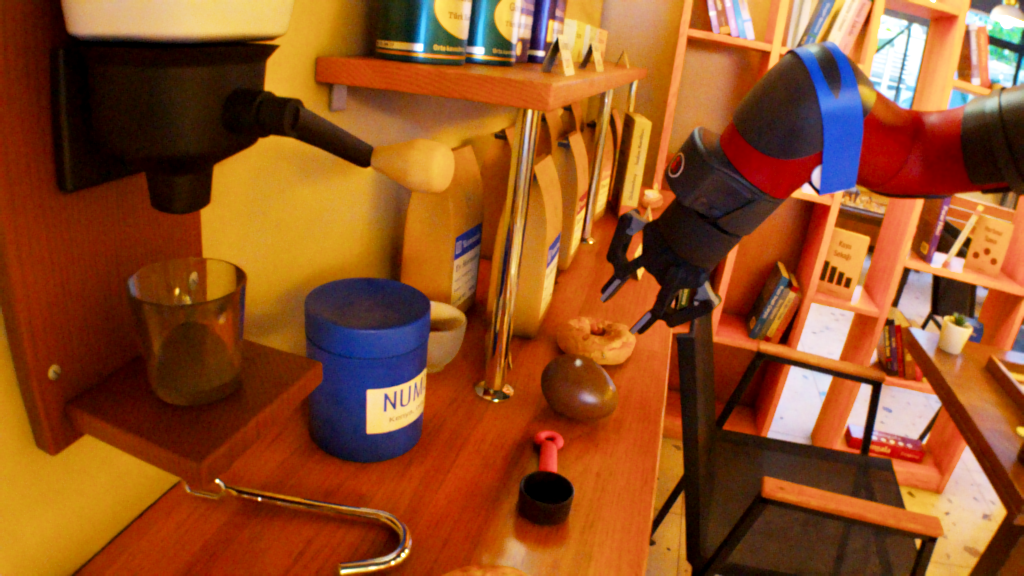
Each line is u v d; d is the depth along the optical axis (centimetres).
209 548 38.2
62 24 24.9
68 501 32.8
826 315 345.7
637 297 90.1
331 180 58.8
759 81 49.6
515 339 73.3
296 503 42.3
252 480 45.3
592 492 49.7
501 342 58.9
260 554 38.7
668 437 215.7
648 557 161.0
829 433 204.0
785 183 50.3
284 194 51.5
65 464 32.4
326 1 50.1
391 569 39.2
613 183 140.3
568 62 64.2
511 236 55.0
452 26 52.8
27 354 27.1
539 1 79.5
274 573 37.5
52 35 24.5
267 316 52.8
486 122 103.1
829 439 202.4
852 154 47.3
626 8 196.3
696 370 96.8
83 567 34.0
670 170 54.9
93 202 29.8
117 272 32.6
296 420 53.3
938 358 121.4
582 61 83.7
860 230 492.0
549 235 69.8
